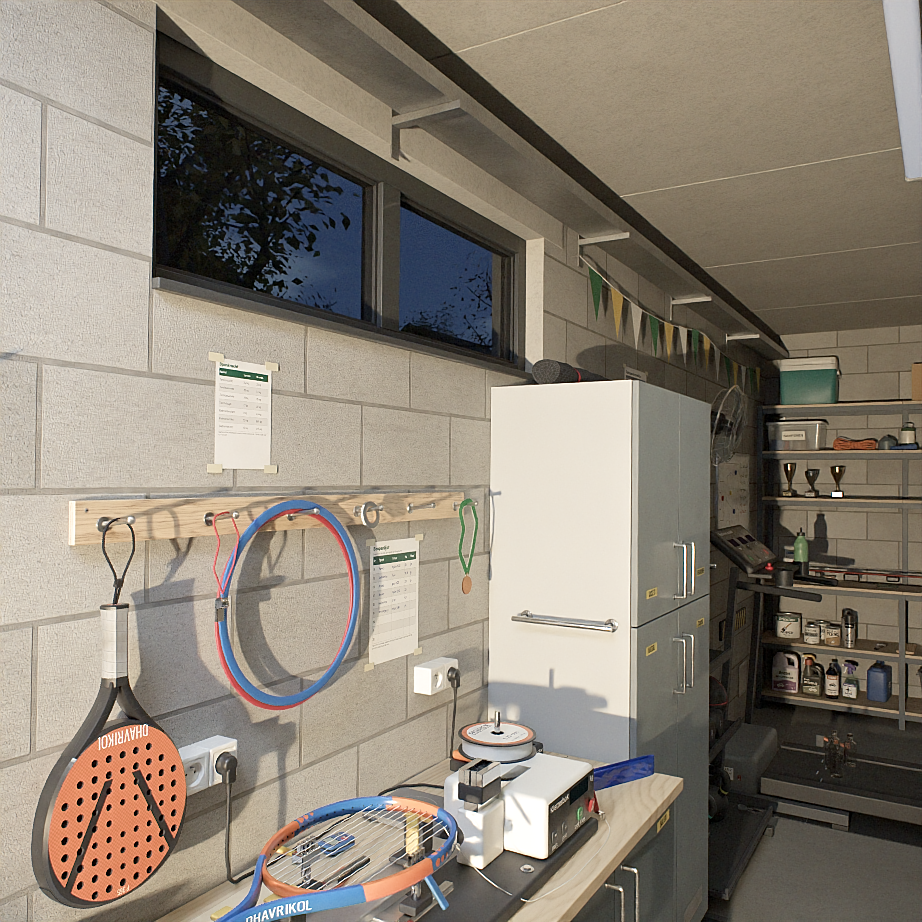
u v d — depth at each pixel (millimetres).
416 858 1251
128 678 1304
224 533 1539
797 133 2570
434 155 2193
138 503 1375
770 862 3468
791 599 6107
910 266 4153
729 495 5153
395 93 1901
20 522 1217
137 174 1393
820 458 5613
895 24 1840
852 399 5920
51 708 1260
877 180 2966
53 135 1262
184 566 1479
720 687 3714
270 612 1668
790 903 3134
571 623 2257
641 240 3135
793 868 3416
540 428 2385
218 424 1546
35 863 1179
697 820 2771
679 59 2123
